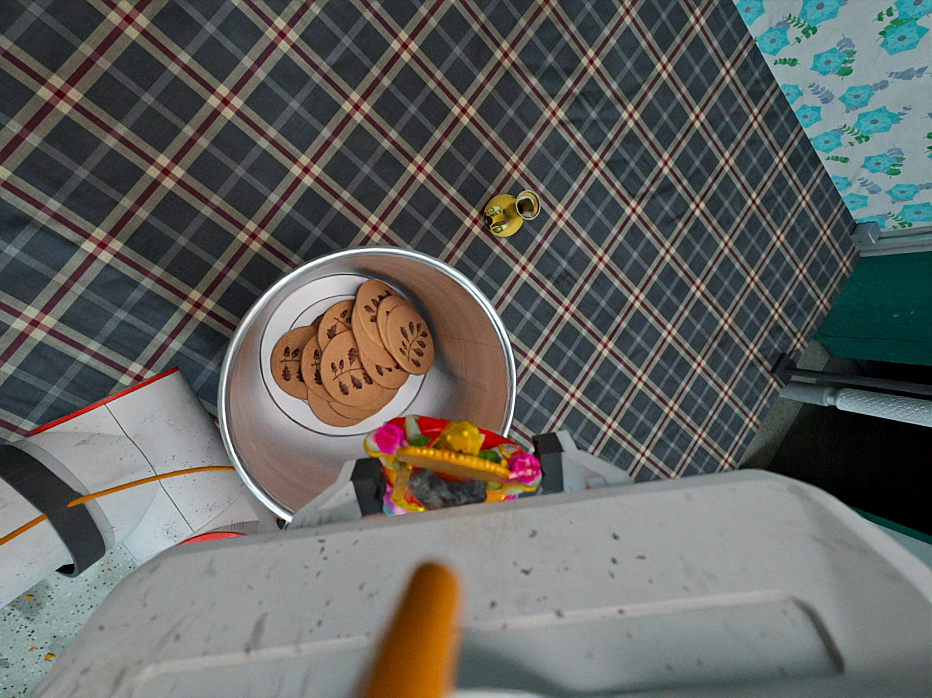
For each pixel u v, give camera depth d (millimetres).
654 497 112
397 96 578
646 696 71
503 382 396
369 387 514
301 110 537
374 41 558
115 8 460
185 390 388
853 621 77
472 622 88
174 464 357
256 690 84
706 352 865
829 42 741
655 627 84
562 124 676
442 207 621
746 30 792
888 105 768
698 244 818
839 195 955
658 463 855
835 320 1950
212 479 380
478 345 438
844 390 1114
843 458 2443
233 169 518
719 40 772
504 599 92
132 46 469
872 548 86
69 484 300
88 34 455
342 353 492
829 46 745
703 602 86
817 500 101
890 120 785
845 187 935
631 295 774
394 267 430
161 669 91
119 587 113
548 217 689
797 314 956
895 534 1562
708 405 888
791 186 894
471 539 109
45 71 446
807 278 952
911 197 875
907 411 992
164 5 475
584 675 78
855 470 2505
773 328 932
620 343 779
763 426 2142
